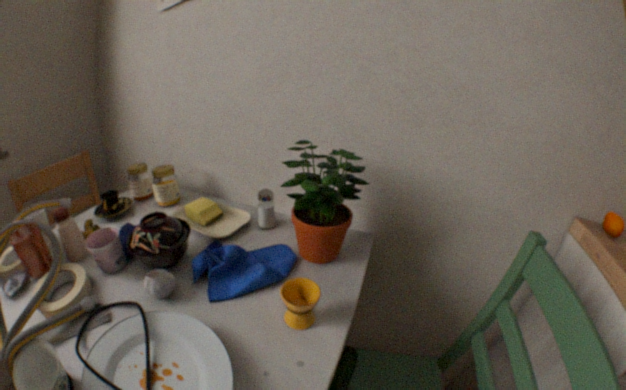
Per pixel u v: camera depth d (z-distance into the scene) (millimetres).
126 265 350
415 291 527
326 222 392
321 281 369
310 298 288
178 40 497
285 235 485
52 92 534
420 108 379
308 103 452
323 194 352
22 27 277
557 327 158
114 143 787
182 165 654
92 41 626
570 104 245
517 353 213
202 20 452
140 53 560
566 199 305
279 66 441
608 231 214
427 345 585
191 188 676
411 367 447
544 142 299
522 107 298
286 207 568
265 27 416
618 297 121
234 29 438
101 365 161
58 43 474
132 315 258
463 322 508
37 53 400
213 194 647
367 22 350
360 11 345
